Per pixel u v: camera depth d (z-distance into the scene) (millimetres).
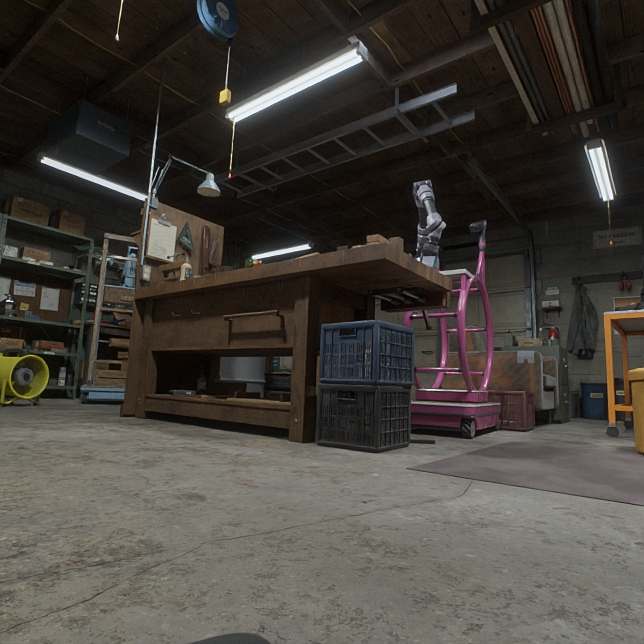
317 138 3869
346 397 2247
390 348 1989
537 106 3098
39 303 4995
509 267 5890
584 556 743
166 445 1820
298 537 794
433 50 3135
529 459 1792
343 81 3505
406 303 2582
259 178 5043
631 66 3186
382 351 1941
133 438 1980
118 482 1144
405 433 2072
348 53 2649
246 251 7650
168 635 469
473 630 502
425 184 2625
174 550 707
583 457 1892
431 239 2375
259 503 1009
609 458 1884
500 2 2271
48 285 5082
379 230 6861
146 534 773
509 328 5750
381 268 2032
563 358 4207
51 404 3869
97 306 4343
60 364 5143
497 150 4421
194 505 968
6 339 4391
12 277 4793
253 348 2417
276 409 2221
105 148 3613
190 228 3485
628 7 2691
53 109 4000
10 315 4440
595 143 3492
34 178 5043
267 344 2336
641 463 1769
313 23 2939
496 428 3056
